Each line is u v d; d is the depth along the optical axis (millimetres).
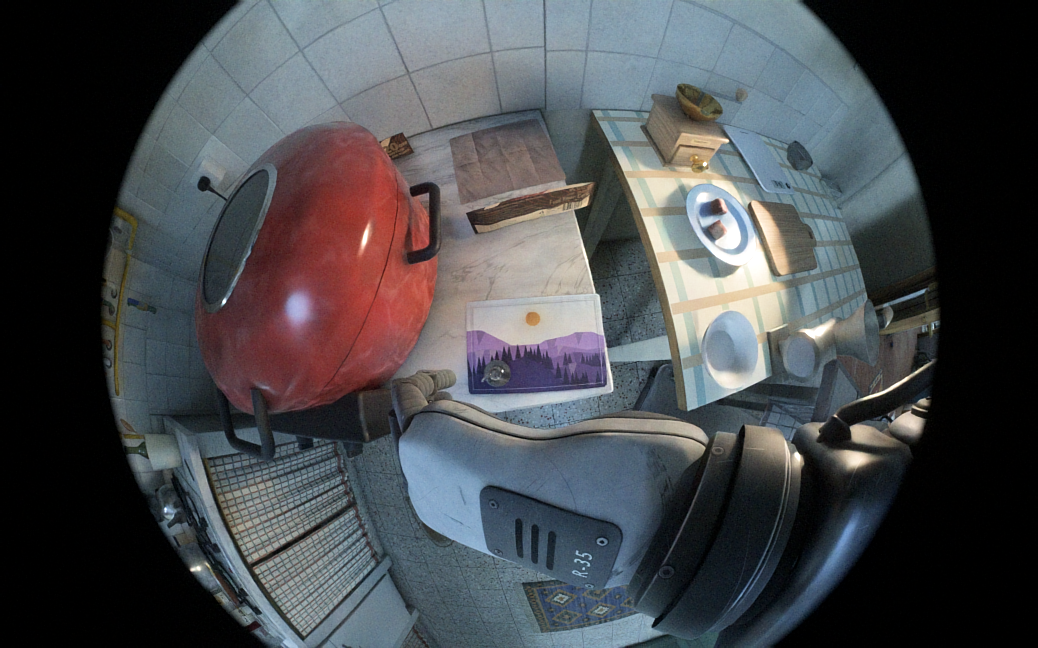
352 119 347
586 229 915
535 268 364
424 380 141
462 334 353
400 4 155
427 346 353
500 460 64
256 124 228
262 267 140
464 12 201
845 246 334
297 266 147
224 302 134
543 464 59
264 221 146
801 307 325
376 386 299
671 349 358
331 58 200
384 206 203
